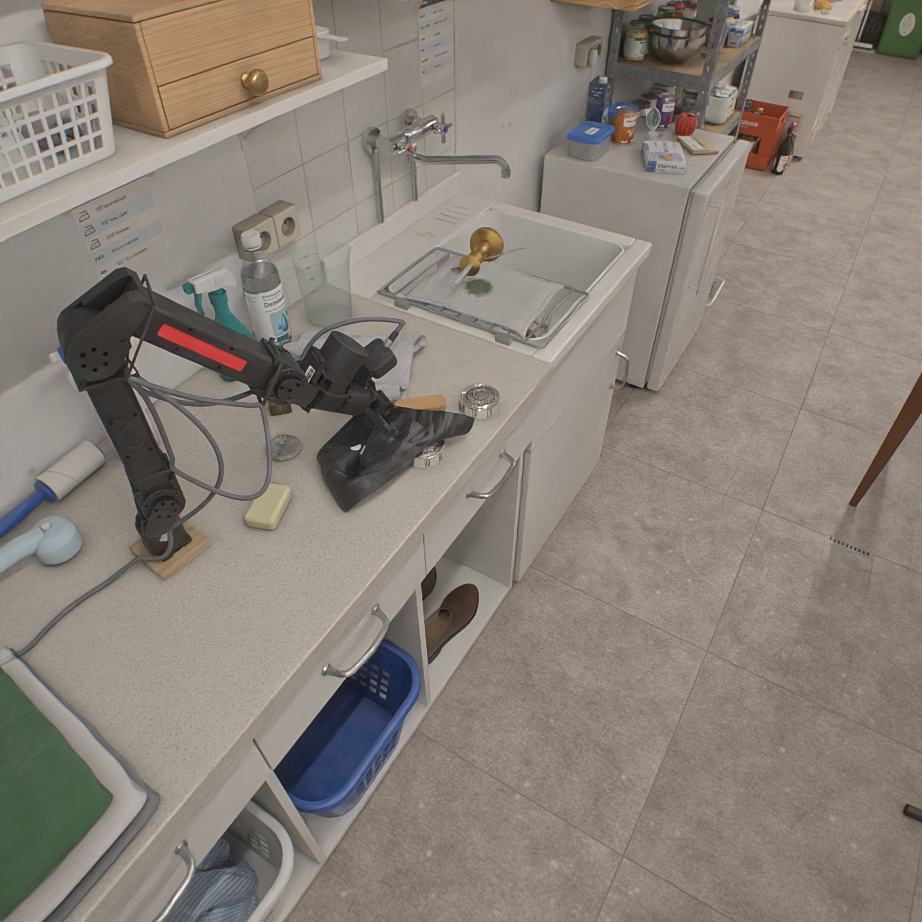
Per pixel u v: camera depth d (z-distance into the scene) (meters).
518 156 2.189
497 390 1.257
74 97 0.814
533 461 1.615
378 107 1.512
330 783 1.543
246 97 0.920
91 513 1.082
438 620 1.834
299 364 0.973
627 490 2.322
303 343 1.328
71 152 0.812
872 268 3.403
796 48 4.005
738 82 4.577
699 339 2.949
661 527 2.207
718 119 2.880
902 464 2.406
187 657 0.903
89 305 0.780
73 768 0.735
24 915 0.654
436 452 1.139
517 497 1.649
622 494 2.309
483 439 1.202
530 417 1.433
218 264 1.291
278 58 0.937
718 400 2.658
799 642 1.906
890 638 1.910
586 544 2.159
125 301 0.725
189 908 1.236
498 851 1.532
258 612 0.953
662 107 2.370
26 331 1.010
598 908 1.447
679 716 1.757
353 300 1.524
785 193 4.035
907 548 2.138
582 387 1.750
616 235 1.743
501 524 1.752
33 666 0.890
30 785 0.727
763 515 2.241
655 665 1.861
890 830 1.546
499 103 1.958
